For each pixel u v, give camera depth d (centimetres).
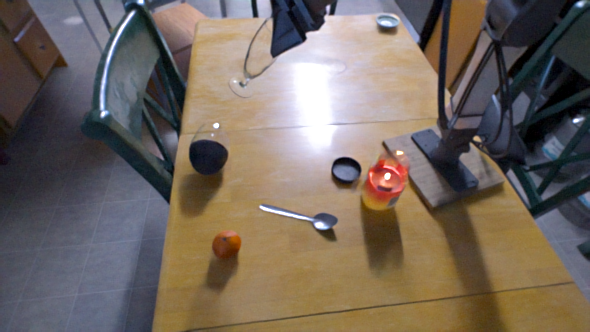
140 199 157.5
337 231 67.6
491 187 75.5
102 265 136.2
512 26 45.8
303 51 110.7
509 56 51.5
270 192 73.3
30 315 123.1
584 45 90.1
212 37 114.3
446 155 73.8
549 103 162.3
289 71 103.0
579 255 146.8
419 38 223.7
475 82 54.5
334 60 107.9
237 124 86.9
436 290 60.6
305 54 109.5
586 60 89.9
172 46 160.1
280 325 55.8
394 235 67.5
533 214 103.4
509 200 74.2
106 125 54.3
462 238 67.6
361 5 298.1
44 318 122.6
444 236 67.8
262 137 84.1
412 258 64.4
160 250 141.3
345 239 66.5
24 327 120.4
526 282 62.1
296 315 56.9
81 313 124.1
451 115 65.7
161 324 55.3
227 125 86.5
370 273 62.2
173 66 95.1
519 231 69.2
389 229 68.4
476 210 72.2
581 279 139.7
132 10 80.0
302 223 68.5
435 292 60.3
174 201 71.3
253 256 63.5
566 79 149.4
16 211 151.0
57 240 142.6
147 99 82.0
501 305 59.2
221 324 55.6
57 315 123.4
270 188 74.0
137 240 143.9
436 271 62.9
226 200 71.5
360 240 66.5
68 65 223.9
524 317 58.0
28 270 133.8
